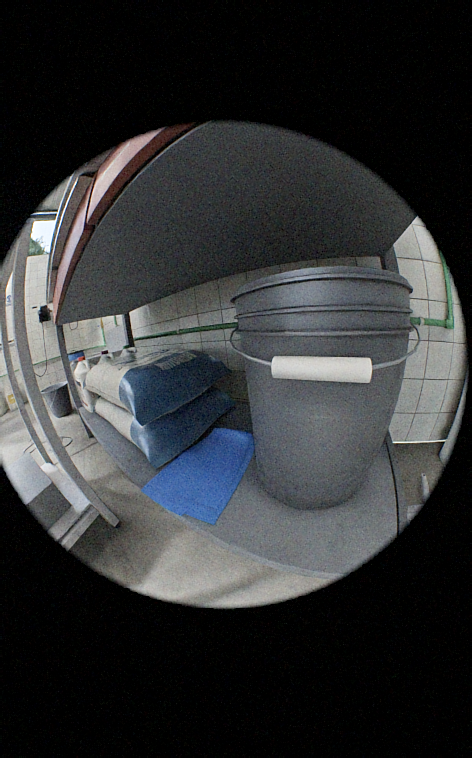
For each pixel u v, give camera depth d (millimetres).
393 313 109
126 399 355
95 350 2077
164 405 394
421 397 371
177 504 258
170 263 362
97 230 149
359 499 191
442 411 299
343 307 119
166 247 273
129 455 415
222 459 383
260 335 192
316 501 199
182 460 393
